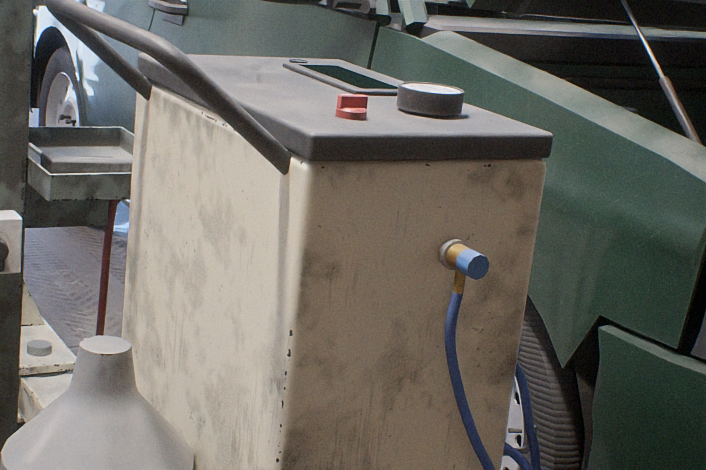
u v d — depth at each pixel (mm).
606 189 1898
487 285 1423
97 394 1463
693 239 1765
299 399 1339
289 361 1325
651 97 2667
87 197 1797
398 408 1410
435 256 1375
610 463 1899
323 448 1374
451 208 1367
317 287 1310
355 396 1375
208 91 1230
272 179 1334
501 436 1501
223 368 1465
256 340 1384
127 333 1743
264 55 2816
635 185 1856
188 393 1560
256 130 1268
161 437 1497
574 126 1955
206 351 1506
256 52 2850
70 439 1446
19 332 1912
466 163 1364
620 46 2565
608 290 1900
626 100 2635
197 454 1544
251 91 1459
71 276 3663
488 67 2142
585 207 1924
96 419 1457
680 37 2650
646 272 1839
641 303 1849
